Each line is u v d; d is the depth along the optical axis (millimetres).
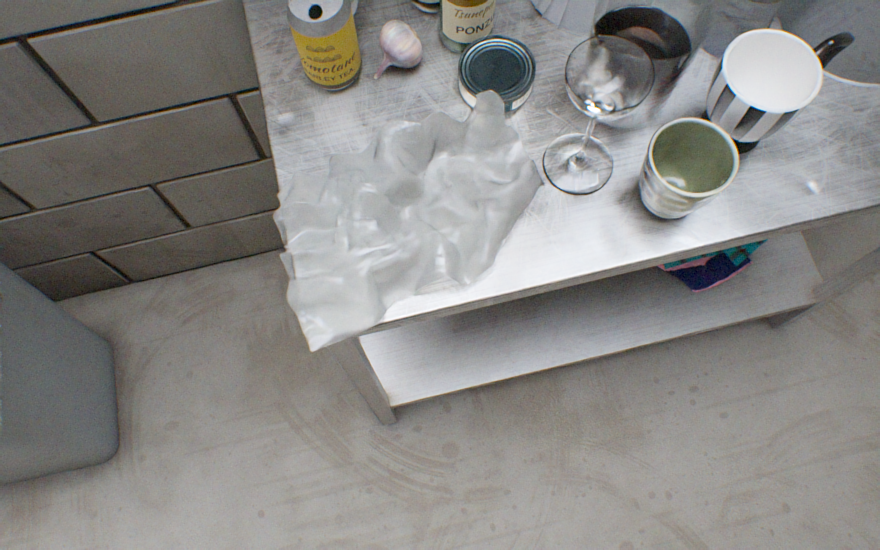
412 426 1481
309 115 810
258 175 1289
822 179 762
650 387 1490
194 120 1090
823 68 732
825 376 1485
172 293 1595
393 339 1338
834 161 769
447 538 1408
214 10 888
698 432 1457
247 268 1608
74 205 1237
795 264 1358
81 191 1201
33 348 1189
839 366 1491
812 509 1402
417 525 1418
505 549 1398
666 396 1483
